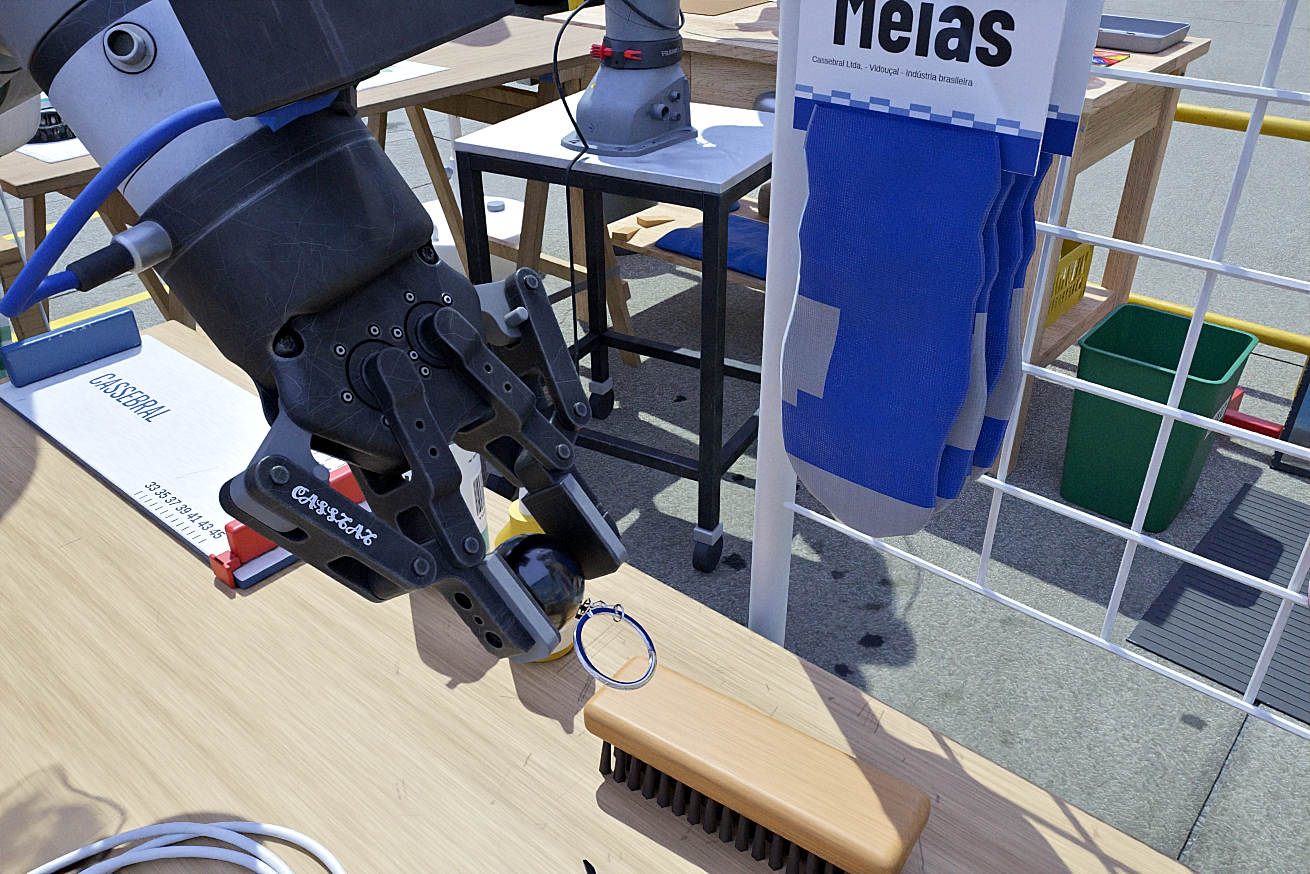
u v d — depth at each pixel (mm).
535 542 341
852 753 486
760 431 541
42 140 1403
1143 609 1650
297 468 277
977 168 340
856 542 1807
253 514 281
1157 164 2048
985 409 425
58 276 258
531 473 349
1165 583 1705
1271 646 412
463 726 502
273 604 580
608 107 1488
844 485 431
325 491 281
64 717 509
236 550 591
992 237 360
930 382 385
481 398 330
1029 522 1853
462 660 541
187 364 817
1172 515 1810
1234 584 1692
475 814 458
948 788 468
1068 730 1436
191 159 274
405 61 1843
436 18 245
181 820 456
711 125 1632
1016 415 446
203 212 272
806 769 425
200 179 270
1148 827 1299
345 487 635
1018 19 320
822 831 401
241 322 284
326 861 433
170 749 491
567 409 353
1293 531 1816
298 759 485
